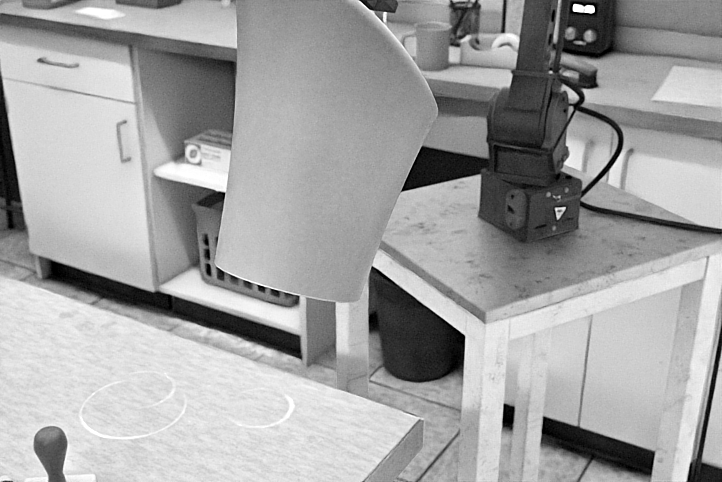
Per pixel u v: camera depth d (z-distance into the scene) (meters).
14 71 2.844
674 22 2.246
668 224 1.215
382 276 2.654
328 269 0.544
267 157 0.534
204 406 0.922
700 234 1.197
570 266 1.115
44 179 2.955
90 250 2.965
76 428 0.890
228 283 2.840
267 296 2.776
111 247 2.907
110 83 2.654
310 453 0.856
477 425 1.079
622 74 2.116
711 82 2.046
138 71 2.607
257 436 0.879
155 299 2.994
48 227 3.032
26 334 1.047
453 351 2.652
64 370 0.981
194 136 2.792
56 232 3.020
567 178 1.200
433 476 2.255
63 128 2.823
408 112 0.535
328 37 0.508
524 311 1.045
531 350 1.545
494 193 1.206
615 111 1.908
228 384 0.957
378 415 0.909
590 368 2.186
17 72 2.839
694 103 1.901
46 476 0.827
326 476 0.827
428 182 2.763
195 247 2.994
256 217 0.541
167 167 2.757
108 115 2.704
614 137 1.957
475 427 1.084
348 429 0.889
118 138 2.664
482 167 2.653
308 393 0.943
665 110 1.870
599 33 2.211
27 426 0.893
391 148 0.539
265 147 0.534
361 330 1.339
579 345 2.179
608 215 1.252
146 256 2.839
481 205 1.236
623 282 1.117
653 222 1.224
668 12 2.245
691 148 1.883
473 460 1.103
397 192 0.566
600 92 1.985
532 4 1.101
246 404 0.925
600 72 2.131
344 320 1.329
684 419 1.284
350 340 1.335
